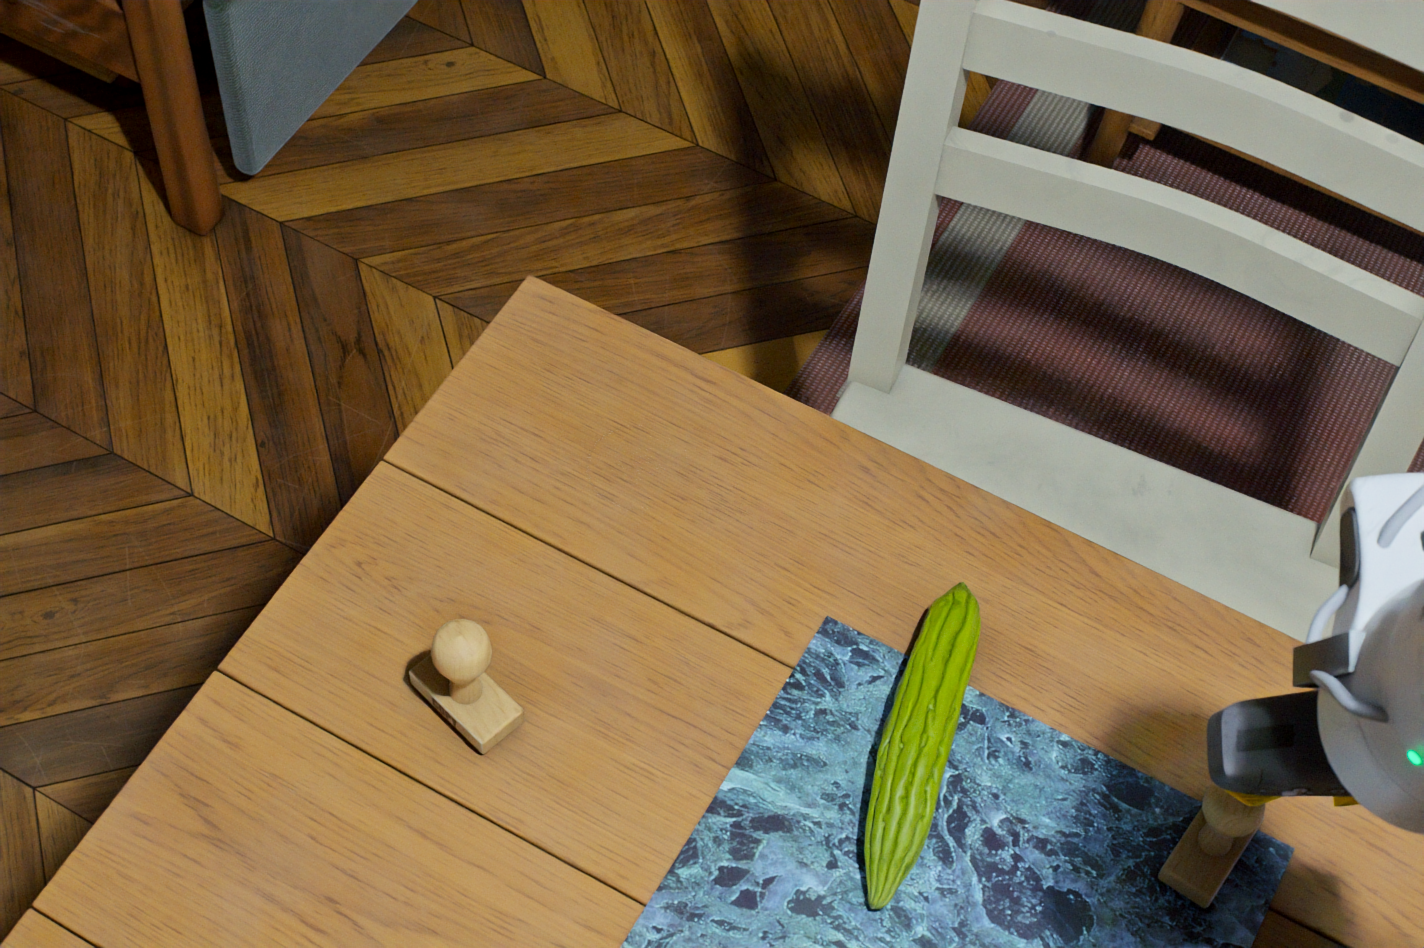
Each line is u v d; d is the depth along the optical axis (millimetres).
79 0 2086
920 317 2279
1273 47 2301
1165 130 2447
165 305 2246
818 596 1208
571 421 1266
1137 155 2423
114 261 2276
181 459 2141
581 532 1224
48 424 2156
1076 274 2322
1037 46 1381
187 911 1087
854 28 2519
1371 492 785
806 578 1215
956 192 1494
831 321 2276
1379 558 770
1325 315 1441
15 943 1073
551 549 1217
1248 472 2189
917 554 1227
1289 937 1109
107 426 2159
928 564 1224
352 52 2339
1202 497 1617
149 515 2103
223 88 2169
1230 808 1067
